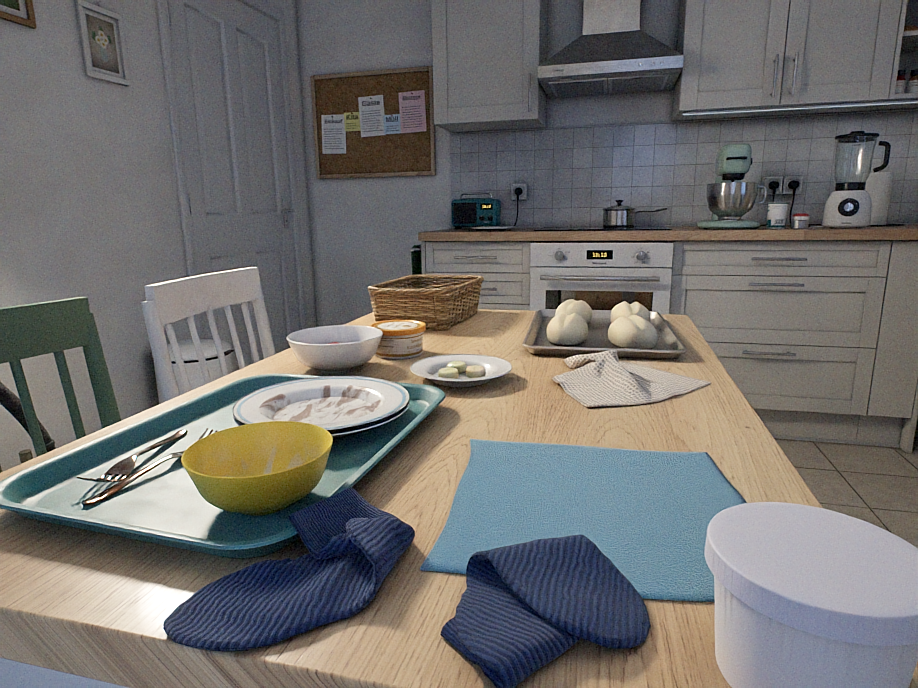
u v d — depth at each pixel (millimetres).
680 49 2651
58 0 1885
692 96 2565
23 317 855
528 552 390
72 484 540
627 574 396
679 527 455
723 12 2475
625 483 529
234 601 367
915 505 2004
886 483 2165
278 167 3163
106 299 2114
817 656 263
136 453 582
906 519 1916
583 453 593
